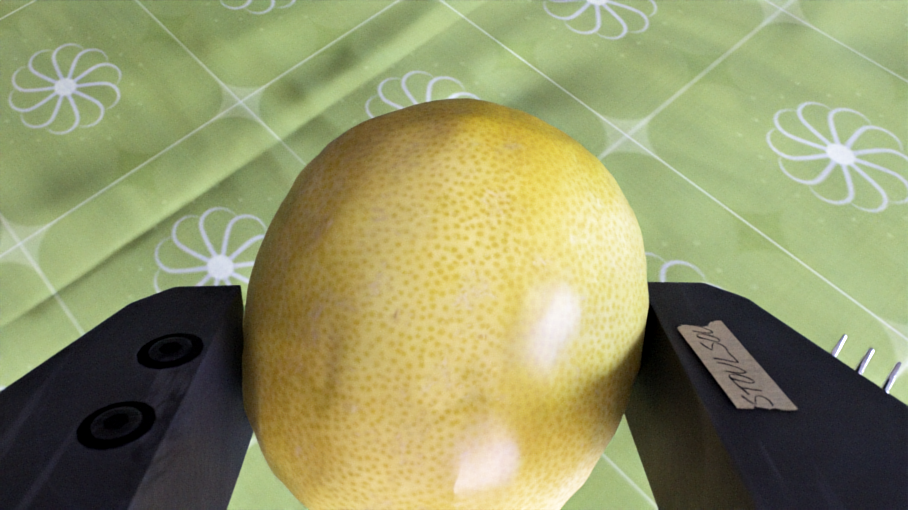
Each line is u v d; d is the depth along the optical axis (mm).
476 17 258
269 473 181
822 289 198
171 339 98
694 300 109
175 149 234
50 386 90
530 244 89
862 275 199
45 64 257
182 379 91
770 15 251
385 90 243
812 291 198
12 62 258
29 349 201
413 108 102
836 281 199
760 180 217
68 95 249
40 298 209
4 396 88
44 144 238
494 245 88
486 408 87
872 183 214
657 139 226
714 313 106
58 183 230
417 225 88
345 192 93
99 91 249
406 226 88
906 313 193
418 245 87
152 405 86
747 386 89
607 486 175
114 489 74
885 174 216
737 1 255
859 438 82
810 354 97
